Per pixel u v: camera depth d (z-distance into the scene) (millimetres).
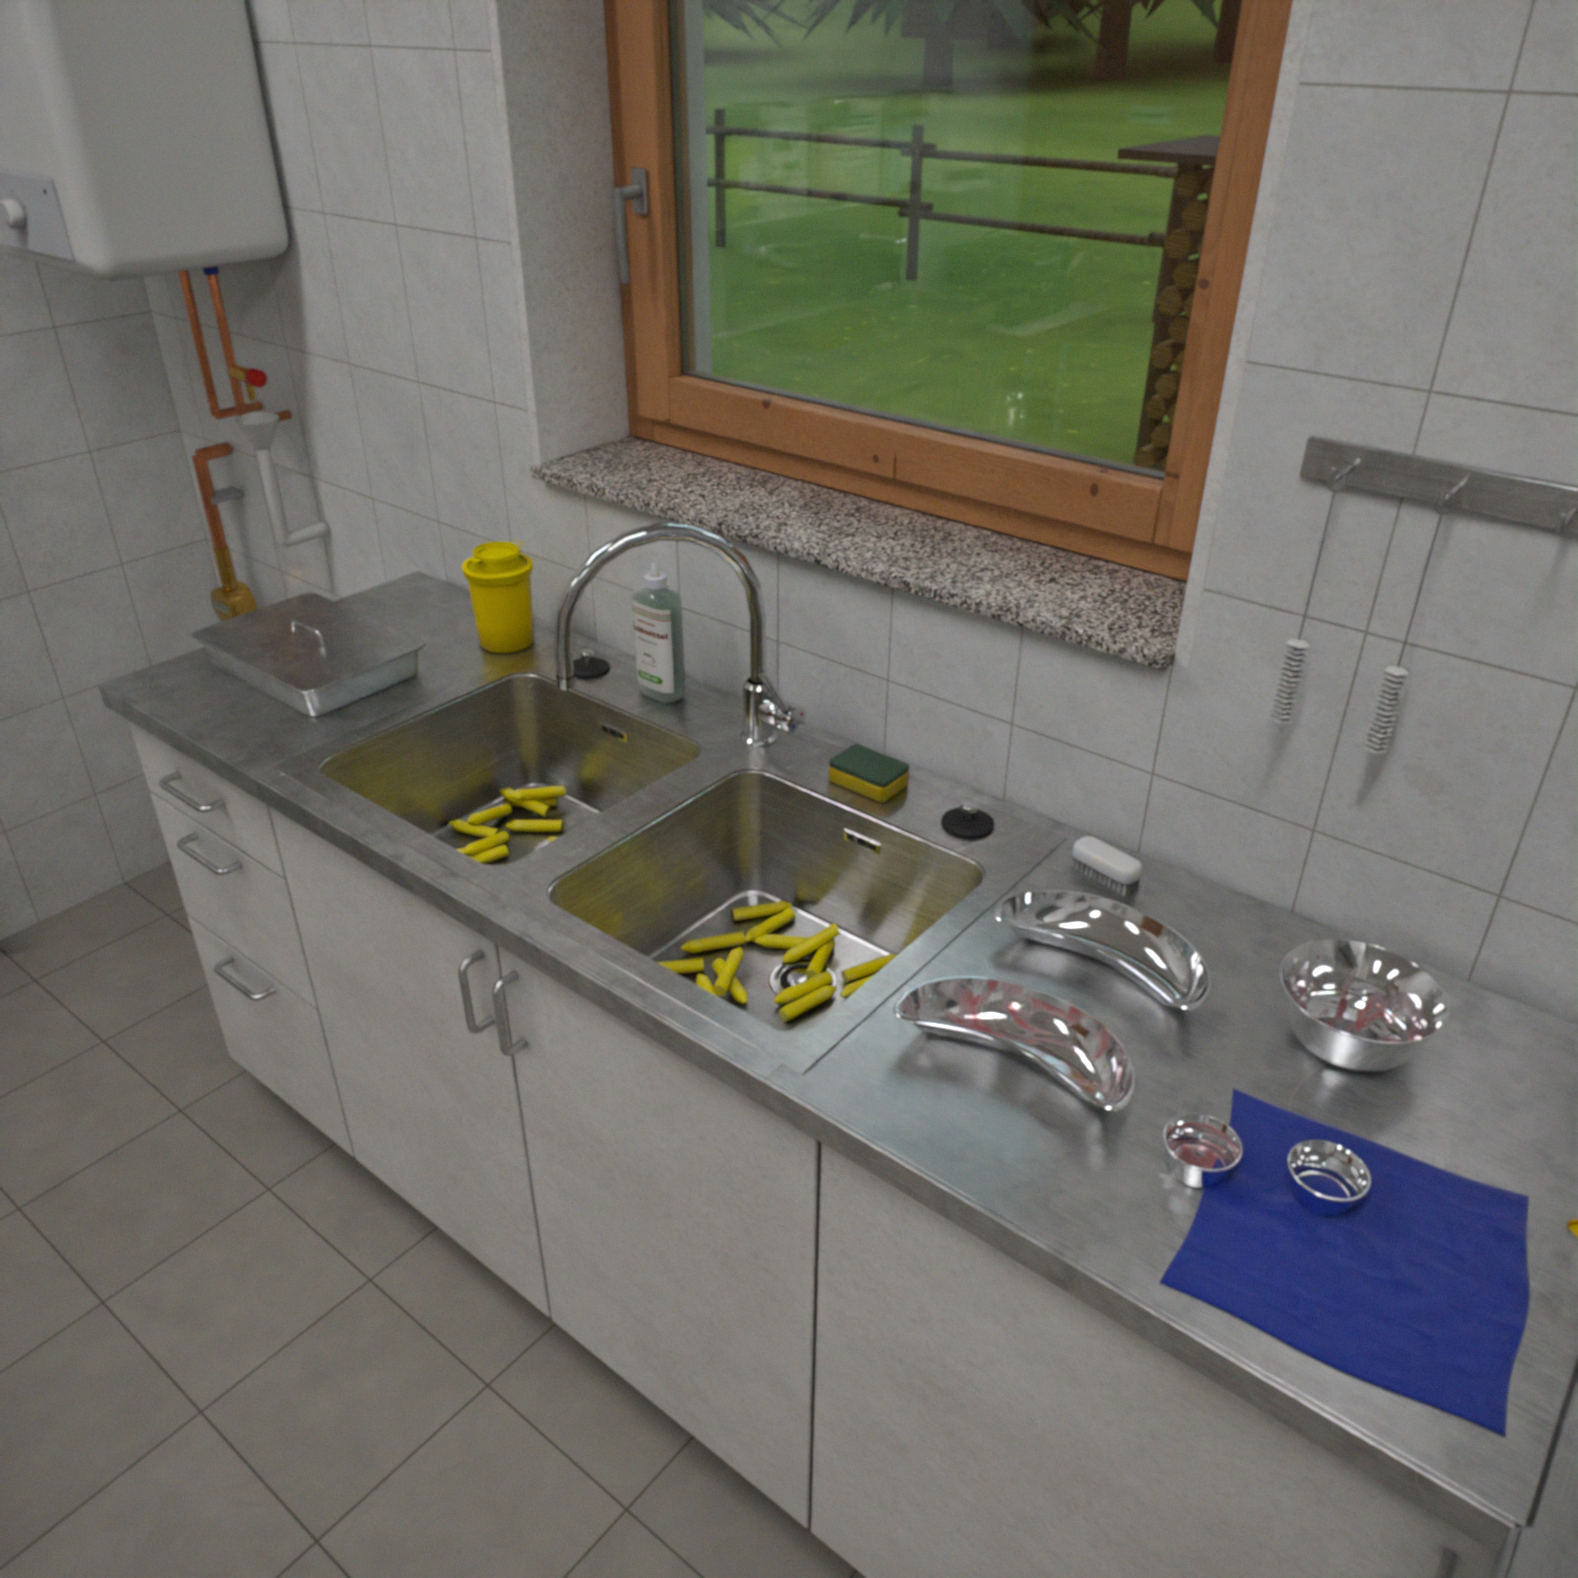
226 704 1931
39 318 2514
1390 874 1435
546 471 2039
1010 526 1798
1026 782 1711
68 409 2611
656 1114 1482
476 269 1985
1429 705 1331
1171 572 1671
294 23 2020
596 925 1635
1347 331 1235
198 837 2053
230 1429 1894
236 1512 1791
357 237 2139
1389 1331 1029
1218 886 1549
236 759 1792
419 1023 1801
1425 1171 1170
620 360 2137
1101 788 1637
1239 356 1309
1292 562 1361
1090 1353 1159
